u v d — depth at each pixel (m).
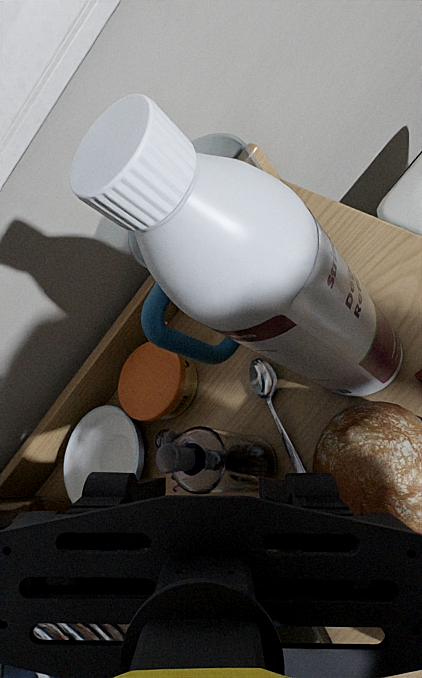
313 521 0.129
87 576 0.129
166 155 0.116
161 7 0.314
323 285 0.172
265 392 0.375
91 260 0.412
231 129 0.412
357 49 0.440
